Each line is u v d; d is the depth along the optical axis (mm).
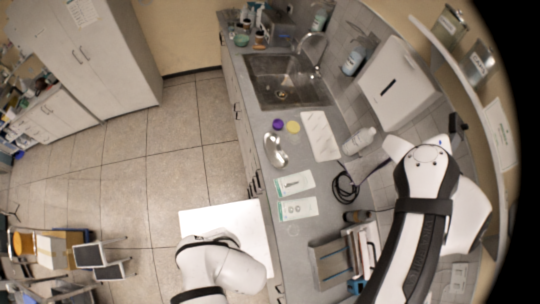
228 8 1362
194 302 244
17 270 861
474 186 63
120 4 846
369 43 487
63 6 485
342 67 700
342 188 751
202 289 272
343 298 561
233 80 1352
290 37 1005
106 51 1047
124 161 1770
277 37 1006
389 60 388
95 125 1957
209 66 2135
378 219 682
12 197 1551
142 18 1249
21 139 1560
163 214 1582
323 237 677
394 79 398
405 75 342
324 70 955
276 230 697
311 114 827
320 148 818
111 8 739
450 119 130
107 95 1523
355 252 579
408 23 267
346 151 789
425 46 246
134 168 1741
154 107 2008
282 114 890
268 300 1290
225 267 355
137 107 1857
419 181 106
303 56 1072
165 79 2173
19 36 473
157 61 1857
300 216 713
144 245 1473
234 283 342
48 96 1091
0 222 1156
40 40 588
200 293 263
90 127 1951
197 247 378
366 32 505
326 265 572
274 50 1089
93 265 988
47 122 1425
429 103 310
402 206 108
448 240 79
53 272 1240
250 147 1151
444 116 265
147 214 1579
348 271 552
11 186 1625
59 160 1791
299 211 713
